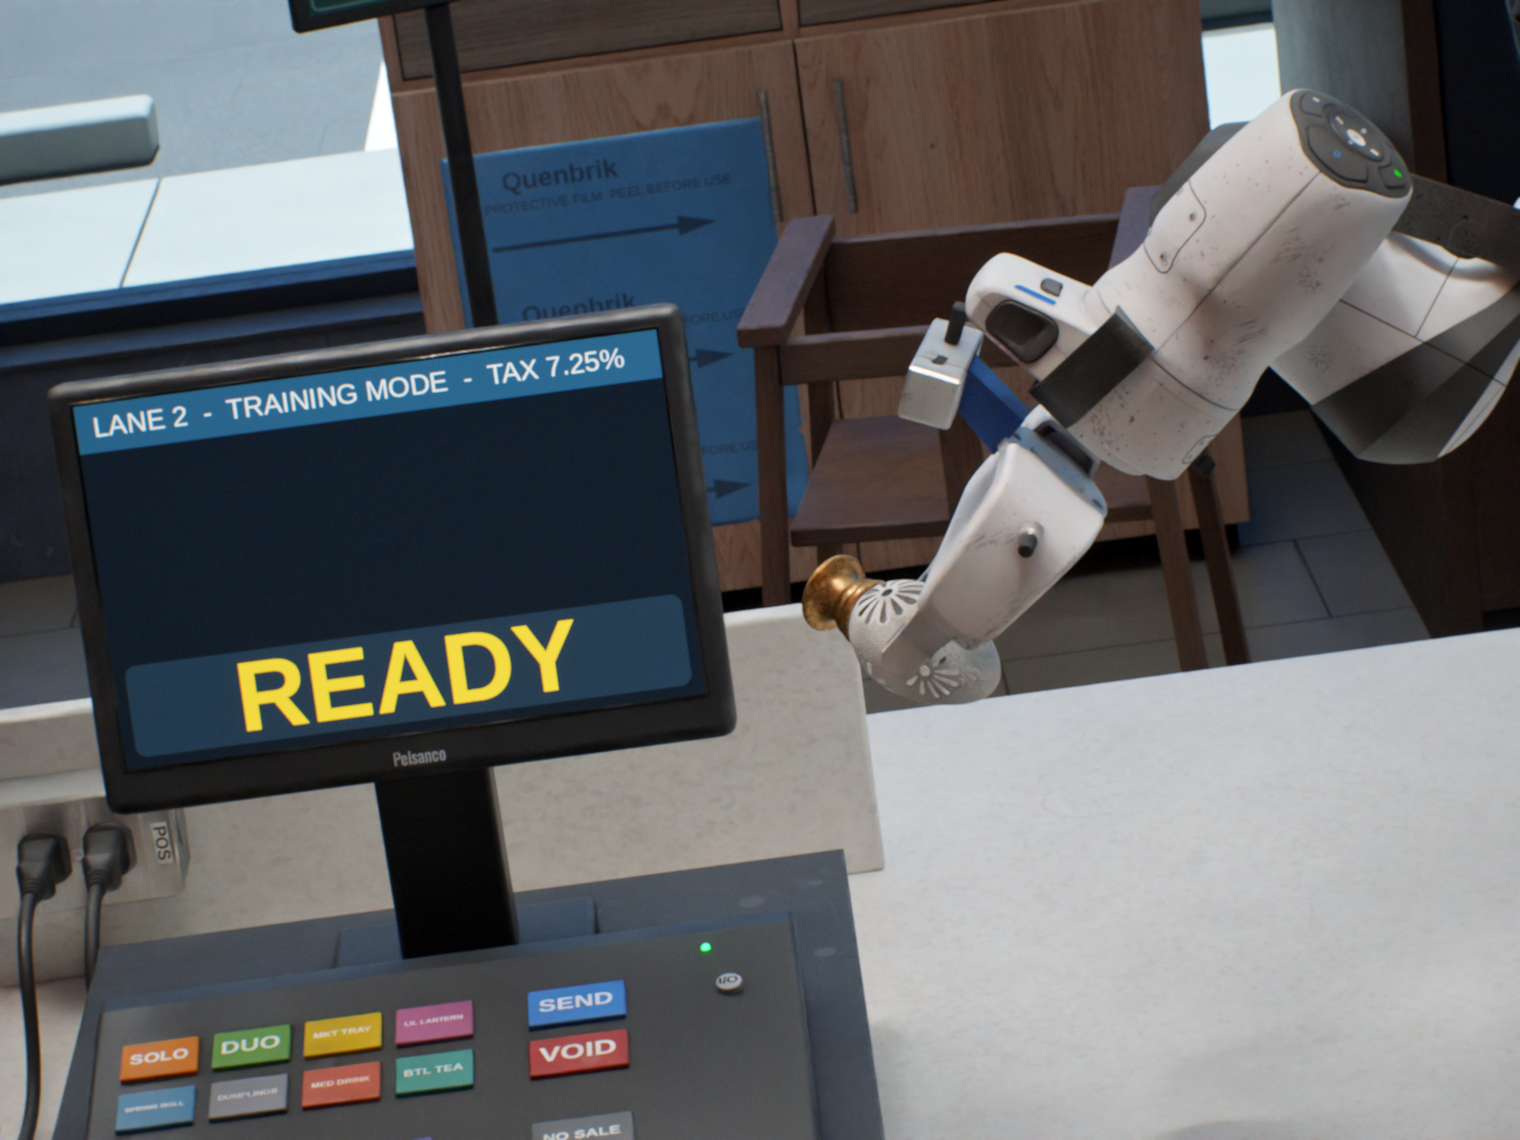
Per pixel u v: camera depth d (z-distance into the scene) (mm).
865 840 2670
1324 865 2601
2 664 5948
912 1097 2380
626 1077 2129
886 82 5489
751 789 2656
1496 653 2887
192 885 2663
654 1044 2149
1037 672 5421
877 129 5507
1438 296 2075
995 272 2050
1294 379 2107
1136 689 2908
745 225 5540
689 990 2183
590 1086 2126
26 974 2492
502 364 2221
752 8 5473
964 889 2635
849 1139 2106
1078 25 5475
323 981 2226
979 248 4629
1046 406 2046
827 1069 2180
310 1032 2184
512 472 2226
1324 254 1995
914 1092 2386
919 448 4603
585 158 5505
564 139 5497
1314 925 2523
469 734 2239
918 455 4581
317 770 2240
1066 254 4618
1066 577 5733
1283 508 5880
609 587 2231
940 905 2617
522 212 5524
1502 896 2527
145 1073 2171
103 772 2243
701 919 2371
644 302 5567
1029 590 2004
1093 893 2605
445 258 5539
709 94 5485
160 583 2230
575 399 2222
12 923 2666
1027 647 5507
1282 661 2922
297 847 2657
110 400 2222
